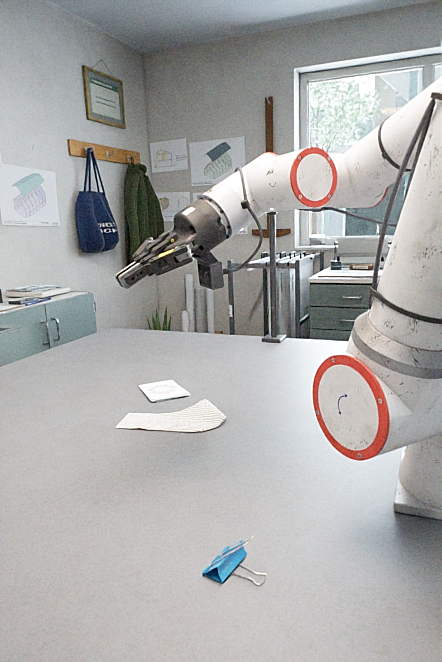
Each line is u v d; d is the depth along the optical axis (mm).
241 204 752
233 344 1500
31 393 1129
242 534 601
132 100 3469
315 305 2743
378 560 547
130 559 564
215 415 922
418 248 450
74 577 538
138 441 864
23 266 2620
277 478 726
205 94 3450
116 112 3285
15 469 781
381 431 501
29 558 571
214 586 518
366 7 2913
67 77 2855
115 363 1344
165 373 1241
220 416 919
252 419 940
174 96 3536
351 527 607
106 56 3176
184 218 734
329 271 3011
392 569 533
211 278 781
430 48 2899
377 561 546
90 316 2483
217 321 3795
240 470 753
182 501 676
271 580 523
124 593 512
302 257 3320
